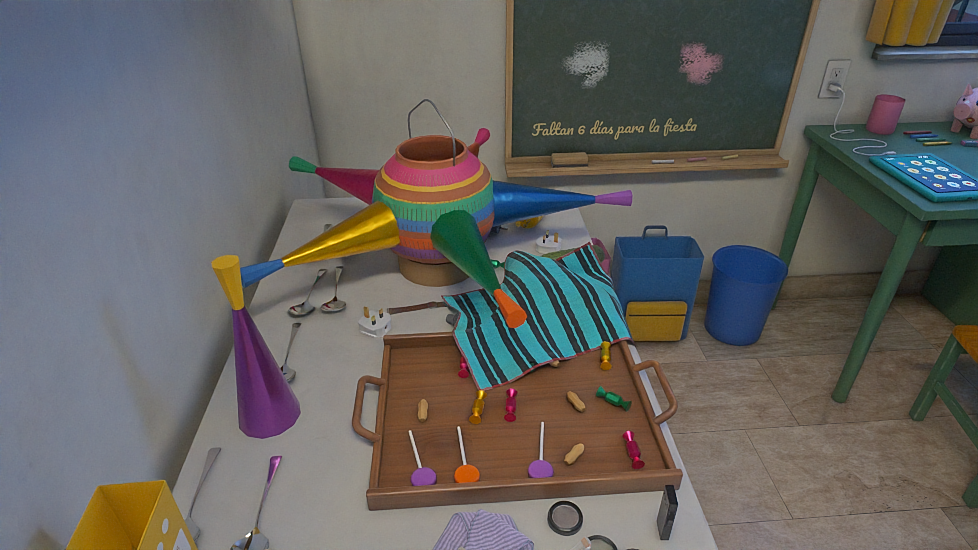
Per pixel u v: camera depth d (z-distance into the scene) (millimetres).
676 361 2059
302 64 1737
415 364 979
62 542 610
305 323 1083
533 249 1287
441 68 1780
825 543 1506
